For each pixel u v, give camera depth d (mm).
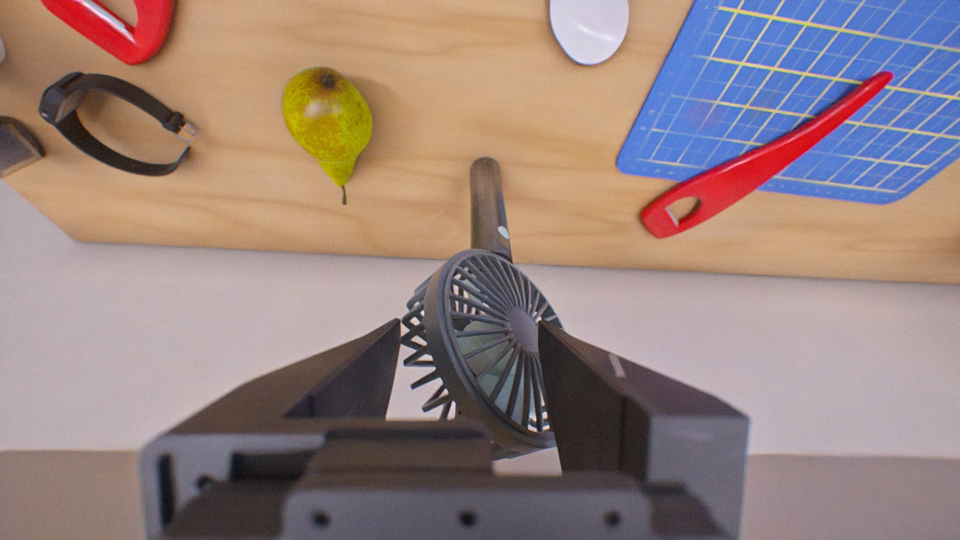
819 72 225
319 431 53
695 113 244
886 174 285
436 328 116
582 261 367
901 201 311
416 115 245
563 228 330
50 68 220
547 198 303
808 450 250
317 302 310
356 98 200
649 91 234
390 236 335
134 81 226
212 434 52
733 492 62
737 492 62
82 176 280
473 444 53
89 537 183
